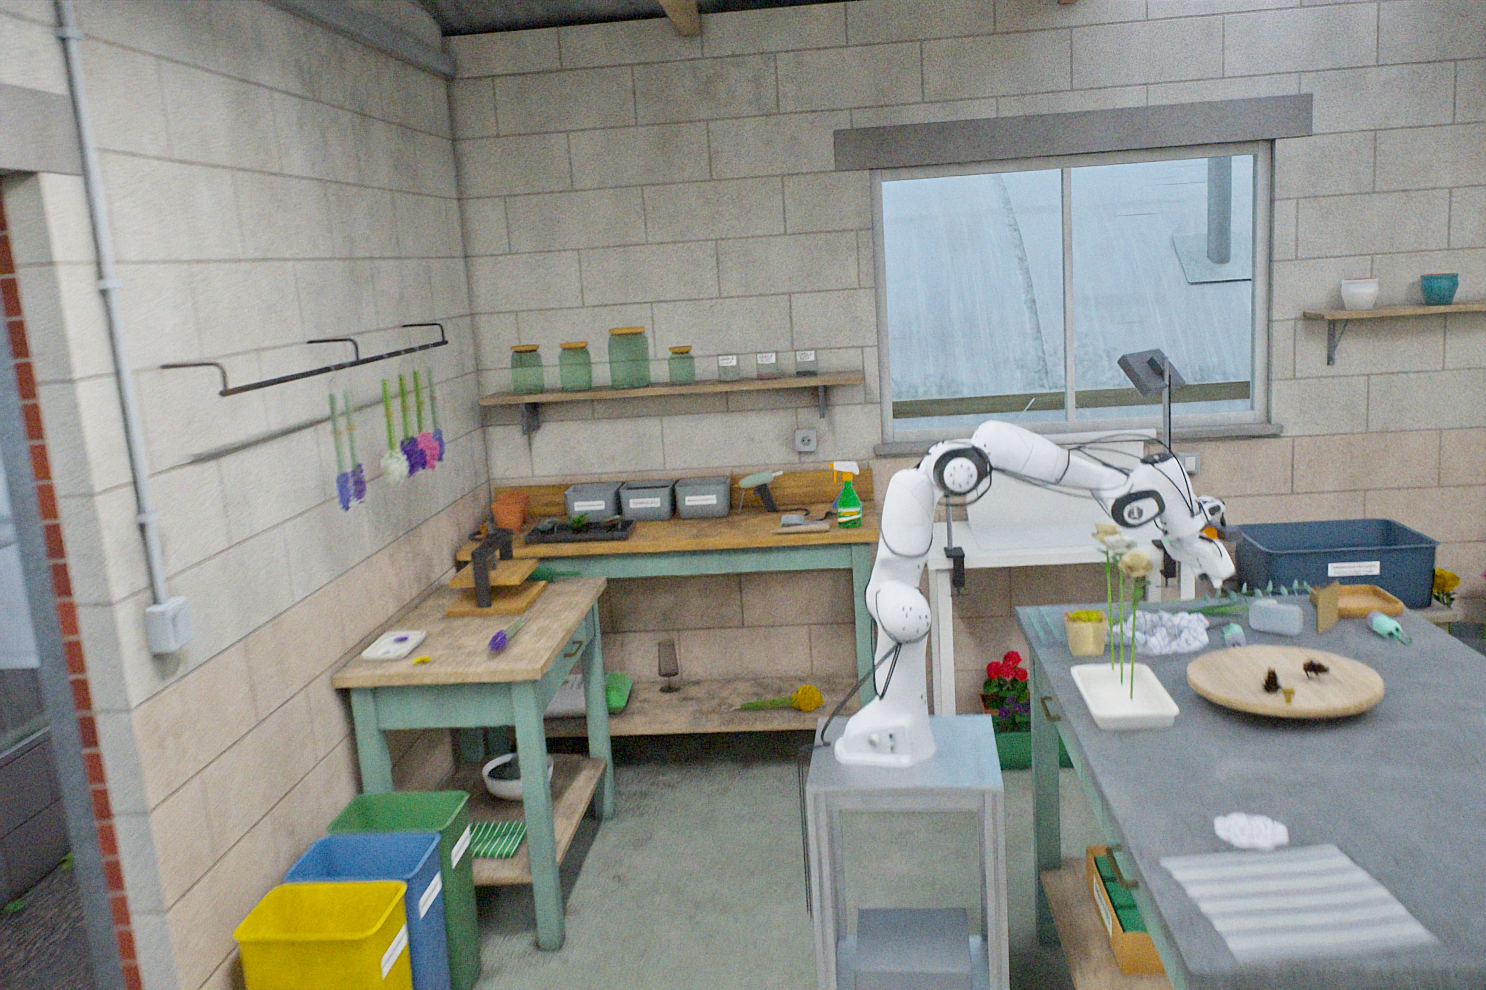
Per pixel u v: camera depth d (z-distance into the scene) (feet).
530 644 10.917
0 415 7.289
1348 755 6.925
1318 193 13.853
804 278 14.502
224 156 9.091
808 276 14.493
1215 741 7.236
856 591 13.468
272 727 9.379
